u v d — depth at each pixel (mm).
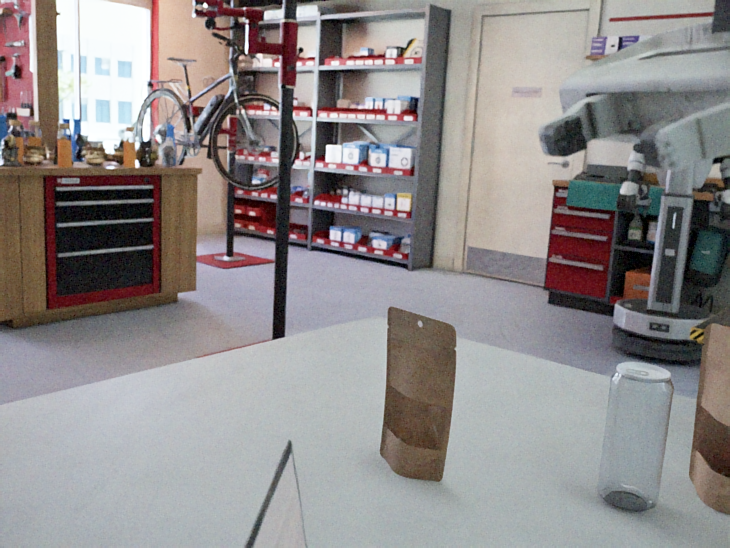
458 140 6234
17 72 4600
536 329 4546
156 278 4507
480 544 722
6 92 4723
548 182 5747
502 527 756
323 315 4589
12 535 691
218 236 7607
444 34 6113
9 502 749
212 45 7411
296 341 1379
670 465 929
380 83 6706
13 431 917
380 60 6253
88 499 764
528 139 5818
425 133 6131
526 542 730
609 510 804
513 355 1369
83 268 4129
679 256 3897
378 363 1274
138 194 4325
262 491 802
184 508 757
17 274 3834
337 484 828
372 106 6654
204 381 1135
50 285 3986
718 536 763
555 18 5569
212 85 5528
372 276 5940
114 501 763
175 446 901
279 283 3518
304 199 7014
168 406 1027
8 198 3736
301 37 7280
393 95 6626
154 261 4476
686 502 833
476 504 801
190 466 851
